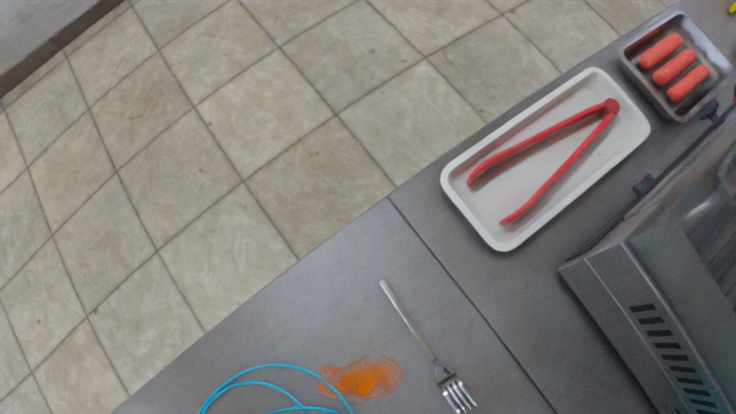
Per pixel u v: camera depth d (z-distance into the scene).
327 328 0.516
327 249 0.531
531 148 0.552
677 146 0.559
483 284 0.526
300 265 0.527
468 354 0.513
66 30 1.486
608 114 0.535
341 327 0.517
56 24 1.442
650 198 0.414
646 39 0.569
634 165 0.553
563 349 0.515
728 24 0.602
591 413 0.503
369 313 0.520
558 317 0.521
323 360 0.511
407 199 0.541
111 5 1.548
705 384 0.349
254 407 0.501
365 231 0.534
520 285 0.526
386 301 0.522
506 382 0.509
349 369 0.509
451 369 0.506
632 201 0.511
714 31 0.598
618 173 0.550
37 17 1.371
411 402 0.504
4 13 1.294
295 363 0.510
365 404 0.503
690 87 0.547
